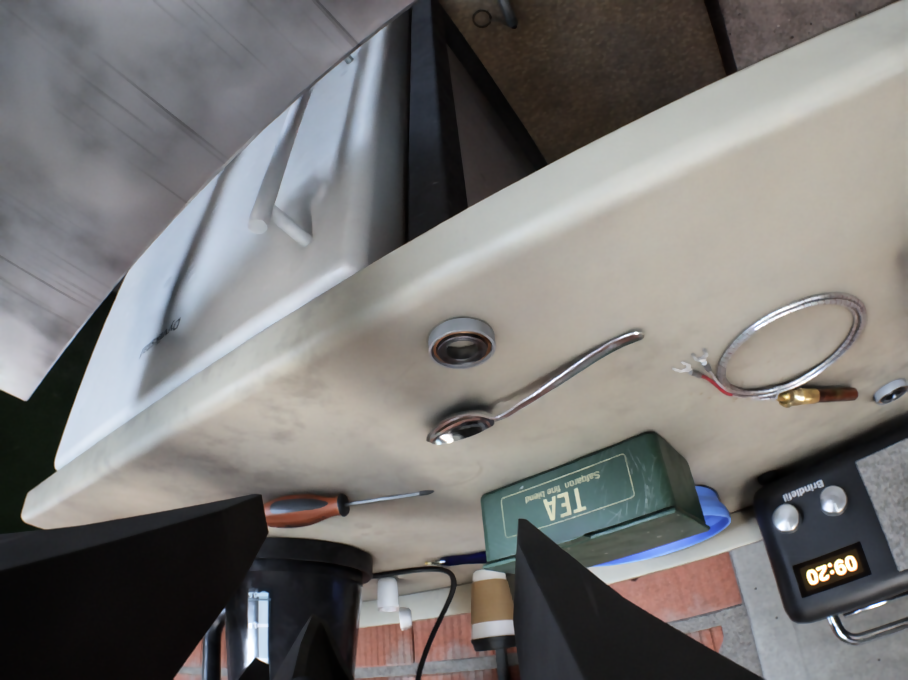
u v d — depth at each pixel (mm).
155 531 68
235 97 171
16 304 237
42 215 195
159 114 170
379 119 380
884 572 343
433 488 389
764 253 209
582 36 652
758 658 501
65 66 145
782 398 310
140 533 65
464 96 697
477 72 705
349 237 287
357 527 458
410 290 216
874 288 237
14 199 184
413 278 216
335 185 334
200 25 146
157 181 194
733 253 208
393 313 222
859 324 259
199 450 310
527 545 78
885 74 139
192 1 139
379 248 299
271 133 516
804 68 155
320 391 264
